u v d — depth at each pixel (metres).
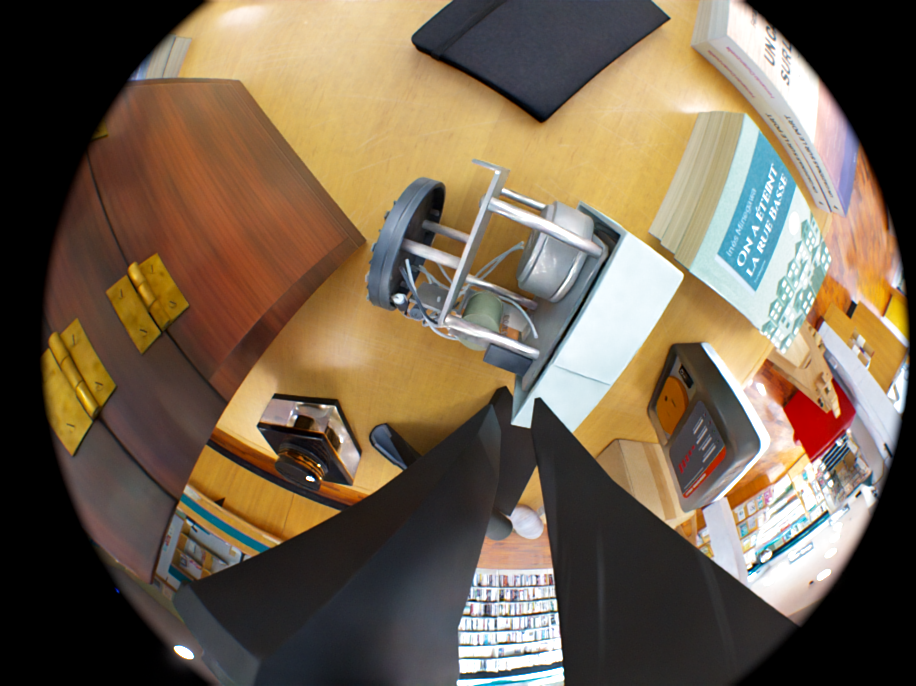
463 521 0.050
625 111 0.116
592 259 0.104
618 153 0.134
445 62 0.105
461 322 0.128
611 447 0.276
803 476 2.511
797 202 0.077
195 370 0.053
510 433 0.239
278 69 0.091
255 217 0.093
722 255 0.112
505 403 0.234
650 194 0.146
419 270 0.165
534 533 0.319
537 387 0.118
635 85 0.103
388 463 0.310
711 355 0.186
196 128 0.058
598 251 0.096
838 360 0.744
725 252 0.110
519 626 2.828
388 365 0.228
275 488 2.002
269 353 0.226
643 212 0.154
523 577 3.653
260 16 0.050
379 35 0.089
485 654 2.348
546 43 0.087
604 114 0.120
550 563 3.543
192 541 1.822
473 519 0.054
